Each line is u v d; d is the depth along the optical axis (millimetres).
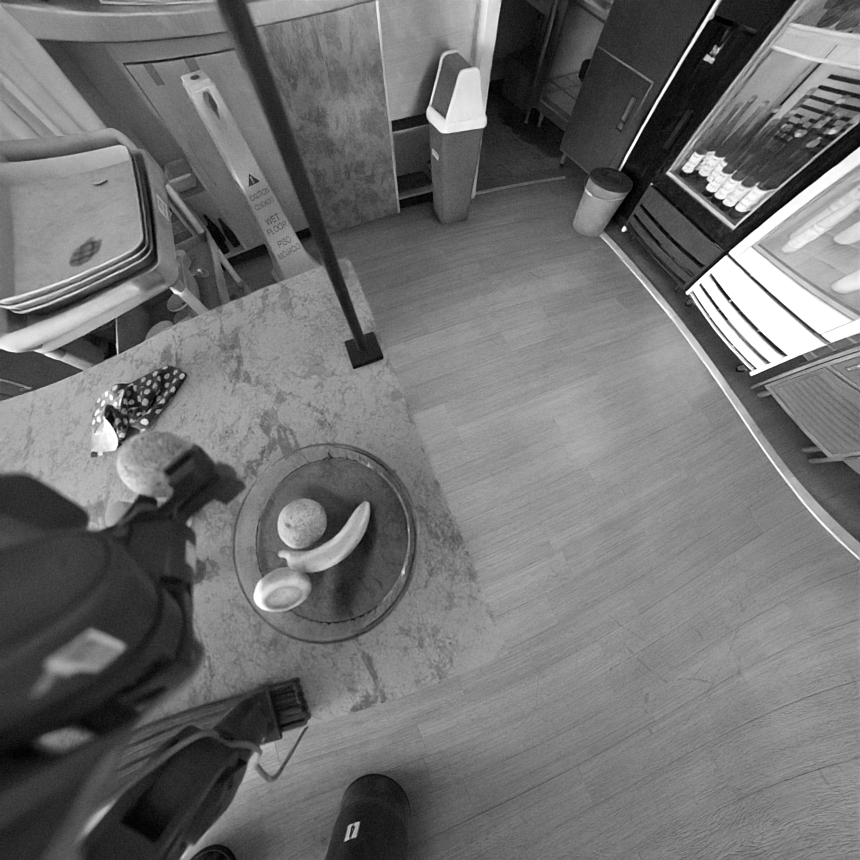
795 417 1198
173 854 177
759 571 1079
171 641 119
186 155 1138
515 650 1060
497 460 1296
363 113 1233
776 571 1075
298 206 1572
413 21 1039
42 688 77
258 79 146
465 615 354
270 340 494
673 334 1473
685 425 1306
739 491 1192
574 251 1683
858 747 912
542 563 1156
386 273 1663
